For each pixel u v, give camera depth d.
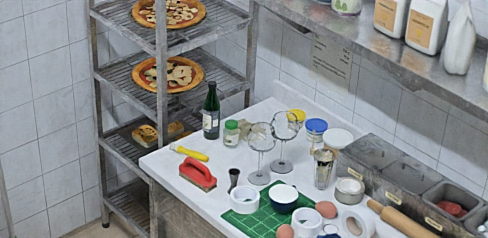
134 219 4.080
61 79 3.535
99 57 3.628
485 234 2.624
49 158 3.687
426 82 2.384
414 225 2.691
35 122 3.540
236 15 3.454
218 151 3.096
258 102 3.551
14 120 3.455
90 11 3.349
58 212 3.875
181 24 3.216
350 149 2.933
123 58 3.616
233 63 3.590
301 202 2.856
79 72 3.587
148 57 3.834
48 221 3.857
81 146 3.791
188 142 3.138
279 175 2.985
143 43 3.118
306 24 2.694
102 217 3.985
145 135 3.678
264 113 3.322
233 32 3.271
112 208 3.862
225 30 3.234
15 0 3.195
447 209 2.740
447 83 2.361
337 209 2.835
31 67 3.395
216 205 2.833
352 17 2.690
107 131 3.755
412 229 2.685
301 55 3.229
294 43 3.235
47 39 3.388
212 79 3.756
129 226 4.035
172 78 3.465
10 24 3.229
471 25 2.318
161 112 3.192
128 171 4.085
